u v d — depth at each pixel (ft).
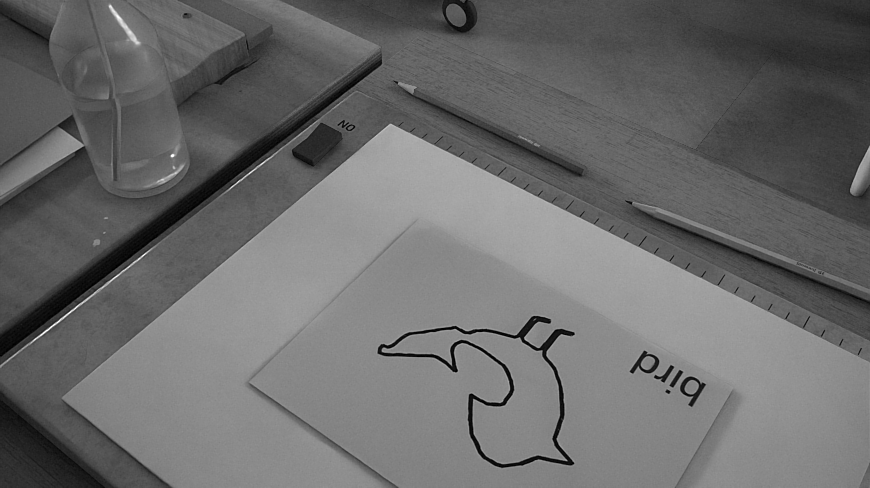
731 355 1.494
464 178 1.782
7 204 1.844
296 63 2.192
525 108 2.084
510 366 1.466
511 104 2.093
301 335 1.503
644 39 7.150
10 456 1.450
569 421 1.396
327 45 2.246
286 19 2.323
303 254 1.636
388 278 1.593
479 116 2.028
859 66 6.939
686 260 1.650
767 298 1.590
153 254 1.642
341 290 1.579
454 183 1.771
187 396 1.424
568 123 2.049
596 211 1.735
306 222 1.692
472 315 1.538
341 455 1.356
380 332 1.510
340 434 1.375
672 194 1.892
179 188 1.884
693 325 1.536
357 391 1.429
